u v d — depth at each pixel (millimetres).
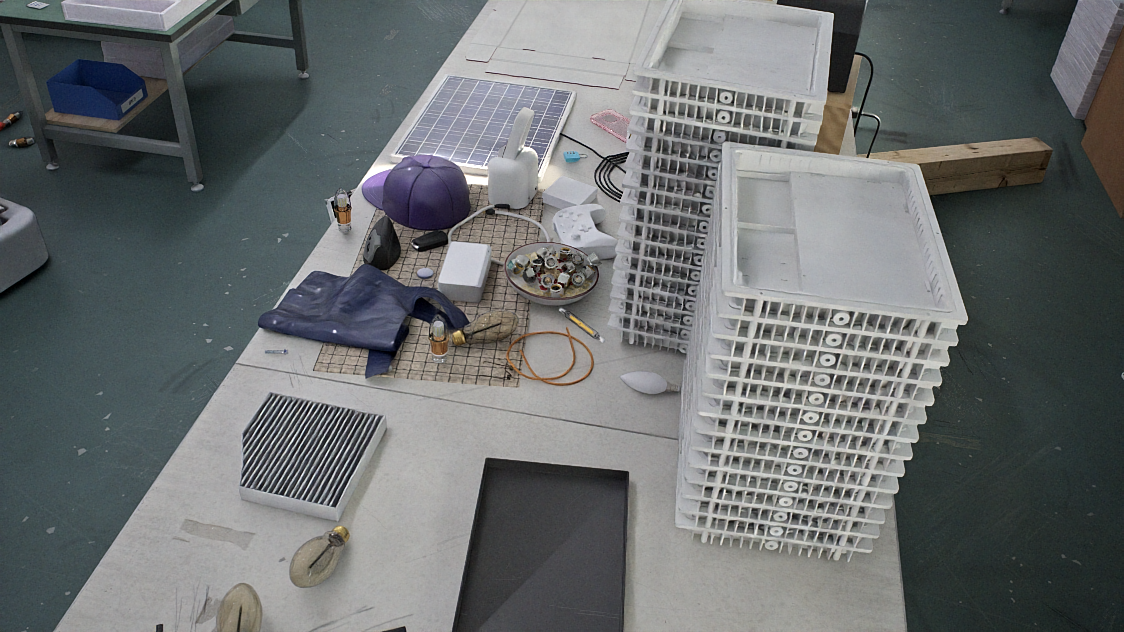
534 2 2970
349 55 4303
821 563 1355
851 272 1166
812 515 1298
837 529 1313
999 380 2781
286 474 1401
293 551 1325
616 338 1722
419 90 4059
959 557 2268
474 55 2636
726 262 1131
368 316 1695
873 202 1299
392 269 1843
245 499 1386
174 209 3262
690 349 1522
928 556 2267
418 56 4328
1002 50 4770
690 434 1308
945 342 1088
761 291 1089
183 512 1367
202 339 2745
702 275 1432
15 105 3797
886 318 1100
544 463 1449
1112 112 3728
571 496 1425
